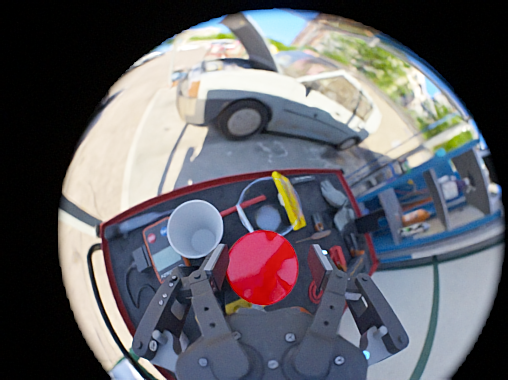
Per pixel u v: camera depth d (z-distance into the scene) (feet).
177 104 1.851
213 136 3.917
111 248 0.390
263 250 0.463
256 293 0.411
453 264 0.809
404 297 1.255
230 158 4.052
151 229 0.564
